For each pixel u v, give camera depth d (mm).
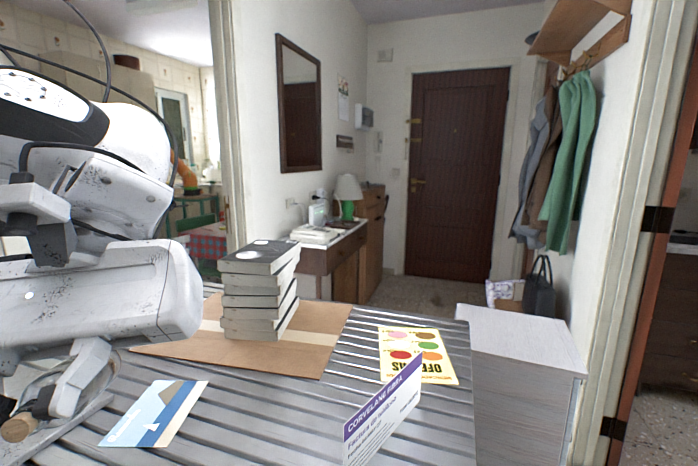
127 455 475
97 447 488
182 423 532
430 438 505
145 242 266
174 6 2587
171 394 596
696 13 976
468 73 2975
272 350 727
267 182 1748
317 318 873
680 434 1527
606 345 1233
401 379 514
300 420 539
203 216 2573
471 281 3344
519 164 2988
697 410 1673
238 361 688
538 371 855
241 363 681
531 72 2817
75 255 255
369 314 905
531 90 2843
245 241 1603
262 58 1625
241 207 1560
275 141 1791
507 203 3086
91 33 3344
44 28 2976
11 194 214
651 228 1117
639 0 1114
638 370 1210
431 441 500
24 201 213
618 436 1282
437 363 688
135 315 236
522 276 3043
